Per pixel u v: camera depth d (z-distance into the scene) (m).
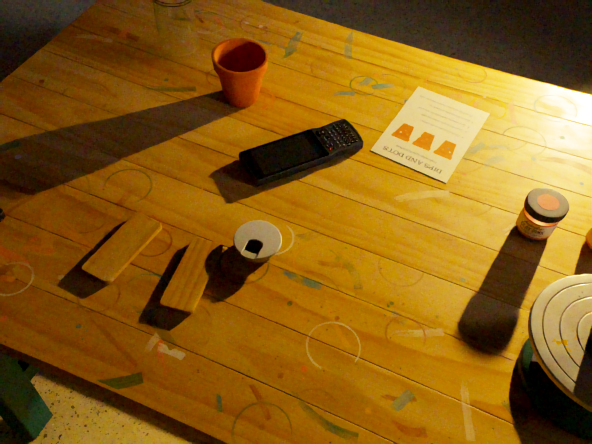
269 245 0.960
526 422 0.836
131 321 0.896
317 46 1.310
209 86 1.216
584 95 1.248
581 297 0.825
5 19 2.532
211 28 1.328
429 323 0.917
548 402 0.835
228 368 0.858
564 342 0.783
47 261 0.951
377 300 0.936
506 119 1.198
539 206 0.977
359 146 1.121
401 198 1.064
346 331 0.902
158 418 0.838
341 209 1.043
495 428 0.828
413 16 2.709
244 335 0.890
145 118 1.152
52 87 1.187
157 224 0.993
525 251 1.007
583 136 1.177
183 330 0.890
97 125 1.134
